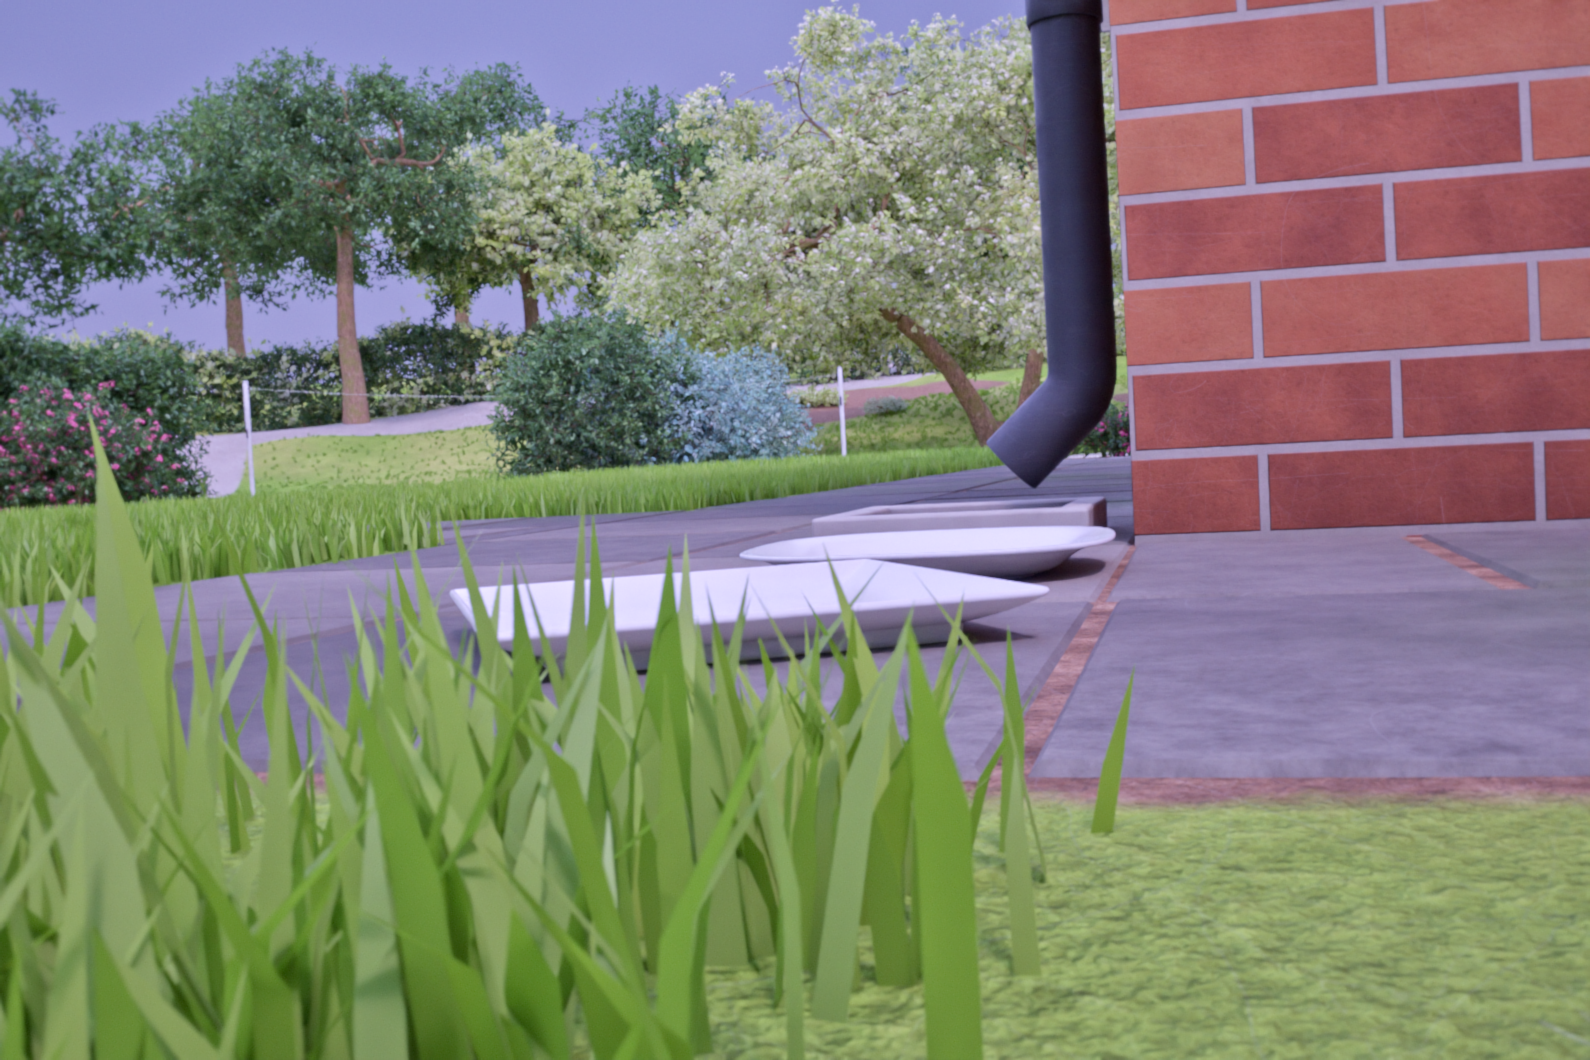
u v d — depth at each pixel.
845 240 24.380
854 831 0.240
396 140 41.449
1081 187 1.390
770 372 24.590
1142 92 1.266
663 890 0.229
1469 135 1.197
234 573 1.553
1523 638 0.599
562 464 23.333
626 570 1.283
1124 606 0.802
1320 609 0.740
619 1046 0.188
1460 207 1.202
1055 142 1.395
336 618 0.975
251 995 0.170
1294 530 1.254
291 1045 0.169
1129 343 1.282
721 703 0.276
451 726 0.211
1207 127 1.253
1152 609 0.780
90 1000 0.159
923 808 0.188
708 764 0.269
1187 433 1.274
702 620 0.626
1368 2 1.211
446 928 0.182
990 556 0.956
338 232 36.769
